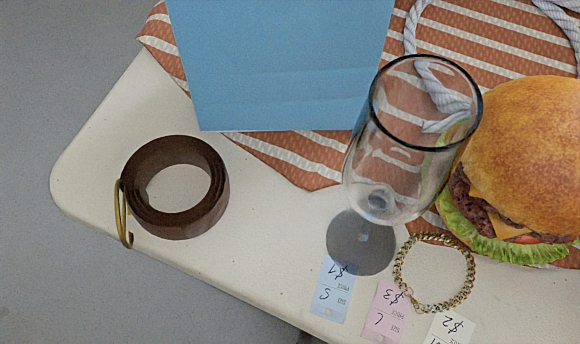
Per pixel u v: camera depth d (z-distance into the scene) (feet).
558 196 1.113
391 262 1.440
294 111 1.524
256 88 1.425
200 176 1.544
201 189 1.526
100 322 3.727
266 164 1.562
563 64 1.729
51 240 3.980
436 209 1.500
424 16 1.813
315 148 1.582
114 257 3.927
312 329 1.375
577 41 1.729
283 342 3.679
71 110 4.476
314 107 1.513
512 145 1.144
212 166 1.458
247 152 1.582
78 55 4.724
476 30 1.788
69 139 4.355
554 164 1.111
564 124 1.130
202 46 1.271
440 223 1.481
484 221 1.291
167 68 1.707
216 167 1.491
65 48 4.753
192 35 1.239
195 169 1.554
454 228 1.364
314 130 1.611
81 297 3.800
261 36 1.247
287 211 1.500
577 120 1.133
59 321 3.730
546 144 1.121
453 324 1.370
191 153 1.478
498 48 1.756
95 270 3.884
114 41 4.801
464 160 1.217
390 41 1.766
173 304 3.782
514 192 1.140
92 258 3.923
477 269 1.437
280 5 1.175
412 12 1.773
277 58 1.321
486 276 1.429
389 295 1.398
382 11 1.206
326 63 1.351
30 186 4.168
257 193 1.523
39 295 3.806
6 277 3.861
